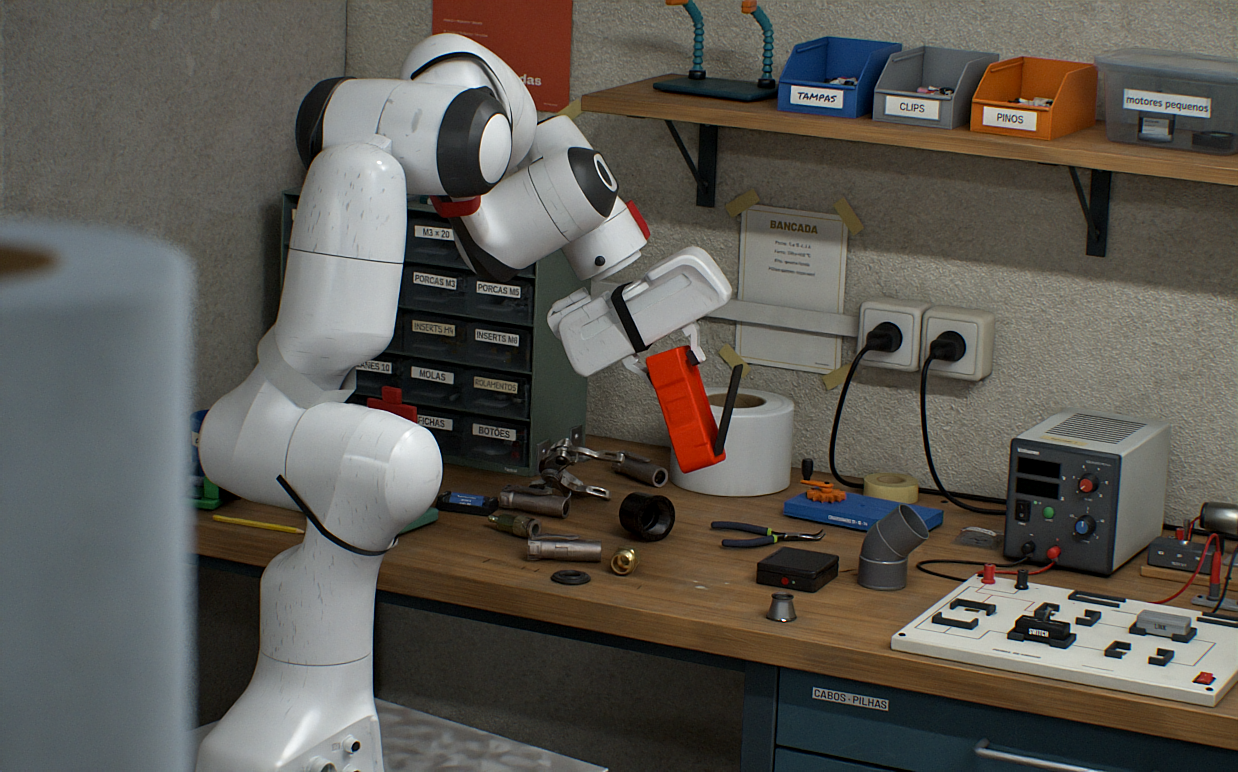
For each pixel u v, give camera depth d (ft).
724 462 12.499
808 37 12.632
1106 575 11.636
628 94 12.255
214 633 13.296
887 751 10.811
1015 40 12.233
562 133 11.015
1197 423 12.206
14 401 1.855
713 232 13.004
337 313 9.326
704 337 13.121
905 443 12.799
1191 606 11.283
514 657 13.869
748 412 12.503
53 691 1.911
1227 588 11.493
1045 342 12.431
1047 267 12.364
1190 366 12.173
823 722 10.902
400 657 14.147
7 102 11.414
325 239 9.323
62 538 1.892
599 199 10.785
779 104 11.978
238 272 13.072
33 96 11.558
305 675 9.507
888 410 12.804
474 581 11.317
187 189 12.622
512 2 13.199
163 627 1.983
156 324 1.925
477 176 9.523
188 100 12.533
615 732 13.709
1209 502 11.734
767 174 12.839
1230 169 11.069
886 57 12.108
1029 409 12.520
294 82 13.266
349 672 9.553
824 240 12.767
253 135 13.026
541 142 10.968
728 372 13.103
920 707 10.719
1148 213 12.126
